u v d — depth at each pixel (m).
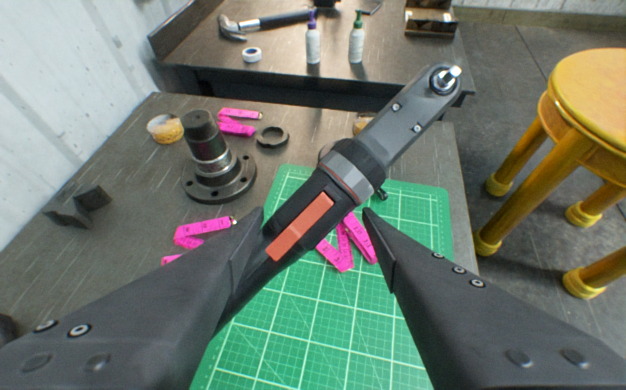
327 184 0.157
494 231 1.213
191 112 0.417
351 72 0.651
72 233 0.440
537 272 1.286
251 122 0.605
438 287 0.088
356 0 0.923
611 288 1.240
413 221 0.448
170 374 0.063
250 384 0.317
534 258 1.328
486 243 1.285
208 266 0.099
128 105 0.677
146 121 0.608
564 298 1.214
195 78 0.733
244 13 0.862
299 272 0.397
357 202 0.163
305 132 0.584
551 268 1.297
